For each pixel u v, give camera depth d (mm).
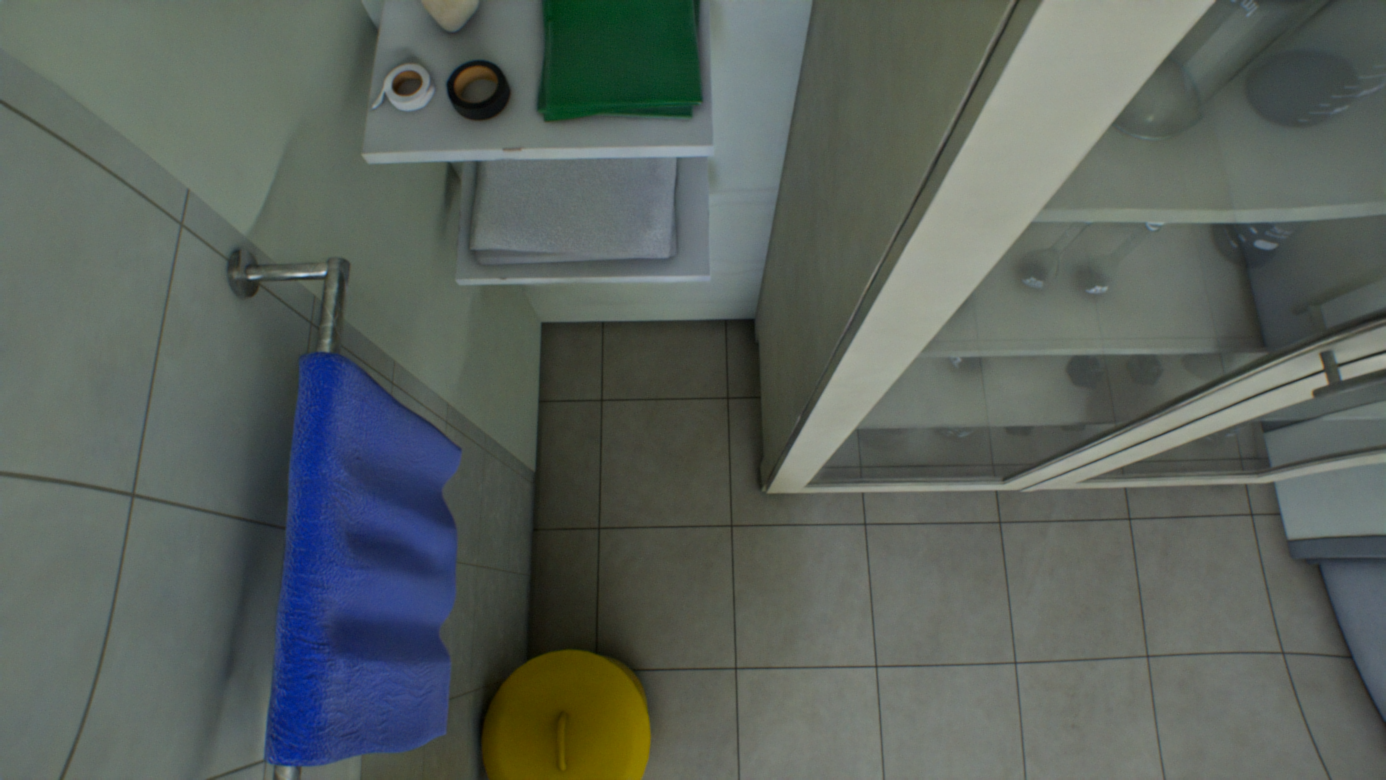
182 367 536
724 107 1040
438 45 787
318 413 564
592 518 1673
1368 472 1460
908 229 494
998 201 445
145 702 490
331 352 579
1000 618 1606
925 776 1527
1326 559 1578
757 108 1043
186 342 541
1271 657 1574
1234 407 912
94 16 473
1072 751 1533
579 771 1202
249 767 601
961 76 384
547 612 1622
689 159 1088
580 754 1208
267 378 650
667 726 1559
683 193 1074
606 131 756
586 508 1679
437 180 1098
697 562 1645
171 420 523
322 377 570
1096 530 1651
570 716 1223
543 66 769
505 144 754
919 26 452
